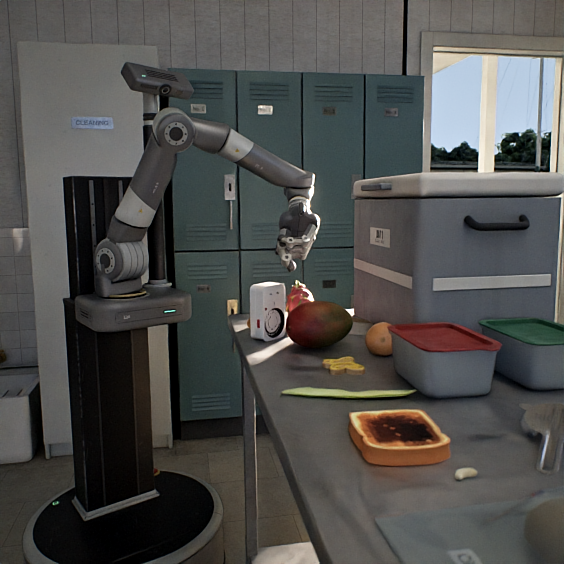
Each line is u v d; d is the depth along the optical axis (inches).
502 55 133.75
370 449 25.99
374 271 52.32
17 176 115.06
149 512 67.60
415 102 109.78
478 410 32.37
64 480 96.61
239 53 119.78
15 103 113.25
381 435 27.14
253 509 61.22
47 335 101.10
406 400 34.10
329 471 25.28
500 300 44.34
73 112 97.09
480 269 43.68
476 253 43.45
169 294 62.73
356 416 29.52
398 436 27.03
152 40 116.34
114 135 98.77
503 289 44.26
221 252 106.76
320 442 28.32
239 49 119.68
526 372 39.32
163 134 55.57
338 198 109.49
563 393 35.03
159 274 68.61
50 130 96.80
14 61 112.23
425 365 41.22
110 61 97.10
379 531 20.68
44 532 63.72
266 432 115.13
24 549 61.41
